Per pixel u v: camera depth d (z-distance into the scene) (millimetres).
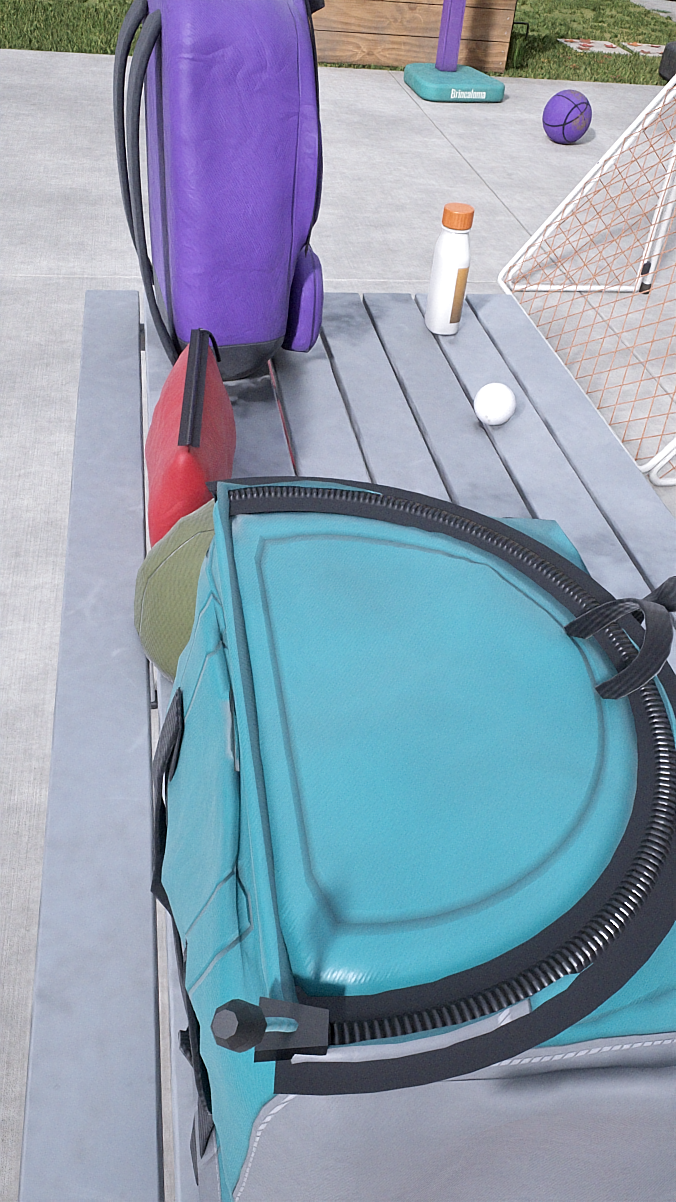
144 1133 441
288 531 409
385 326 1135
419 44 5233
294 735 316
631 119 4829
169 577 637
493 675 339
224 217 835
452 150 4118
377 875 276
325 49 5168
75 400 2235
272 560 395
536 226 3455
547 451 944
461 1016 248
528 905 276
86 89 4369
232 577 377
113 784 591
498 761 312
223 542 393
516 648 352
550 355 1113
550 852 290
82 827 565
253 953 278
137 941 513
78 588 728
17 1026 1123
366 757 306
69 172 3468
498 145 4242
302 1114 254
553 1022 251
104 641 686
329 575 384
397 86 4942
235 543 398
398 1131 258
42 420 2155
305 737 315
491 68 5378
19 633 1626
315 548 402
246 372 975
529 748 318
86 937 512
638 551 828
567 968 261
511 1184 301
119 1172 428
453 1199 300
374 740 311
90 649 679
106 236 3028
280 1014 239
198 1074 328
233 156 812
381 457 909
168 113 801
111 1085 456
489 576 384
